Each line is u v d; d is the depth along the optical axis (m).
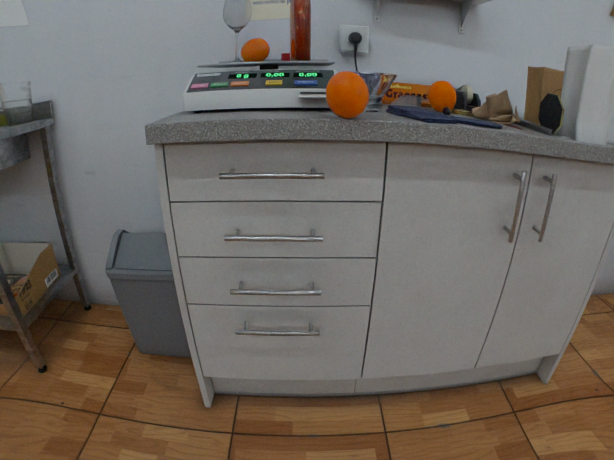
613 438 0.817
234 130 0.636
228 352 0.910
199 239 0.771
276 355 0.913
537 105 0.793
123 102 1.112
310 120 0.630
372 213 0.748
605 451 0.785
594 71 0.601
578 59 0.625
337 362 0.926
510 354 0.942
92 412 0.931
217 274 0.808
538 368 1.073
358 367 0.935
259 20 1.015
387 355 0.918
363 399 1.059
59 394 0.970
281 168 0.707
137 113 1.131
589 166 0.694
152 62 1.059
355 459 0.853
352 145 0.688
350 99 0.589
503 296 0.846
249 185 0.721
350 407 1.031
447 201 0.737
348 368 0.936
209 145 0.686
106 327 1.329
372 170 0.710
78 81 1.066
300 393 1.071
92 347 1.209
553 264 0.809
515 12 0.971
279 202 0.738
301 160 0.701
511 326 0.893
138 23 0.996
